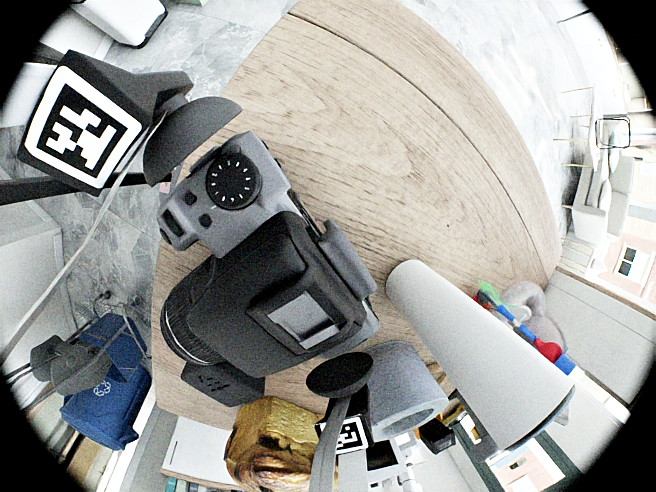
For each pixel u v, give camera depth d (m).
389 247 0.165
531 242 0.213
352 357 0.109
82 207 0.614
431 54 0.114
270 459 0.116
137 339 0.770
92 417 0.386
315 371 0.104
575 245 1.365
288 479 0.102
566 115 0.946
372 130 0.132
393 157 0.141
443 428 0.249
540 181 0.181
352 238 0.157
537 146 0.991
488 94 0.132
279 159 0.129
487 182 0.163
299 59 0.106
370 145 0.136
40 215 0.462
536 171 0.174
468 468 1.100
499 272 0.211
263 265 0.059
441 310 0.105
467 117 0.138
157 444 0.635
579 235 1.250
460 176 0.156
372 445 0.054
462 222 0.171
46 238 0.476
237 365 0.071
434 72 0.120
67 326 0.698
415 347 0.220
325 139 0.130
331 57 0.109
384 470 0.362
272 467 0.109
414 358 0.178
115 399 0.619
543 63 0.727
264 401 0.200
